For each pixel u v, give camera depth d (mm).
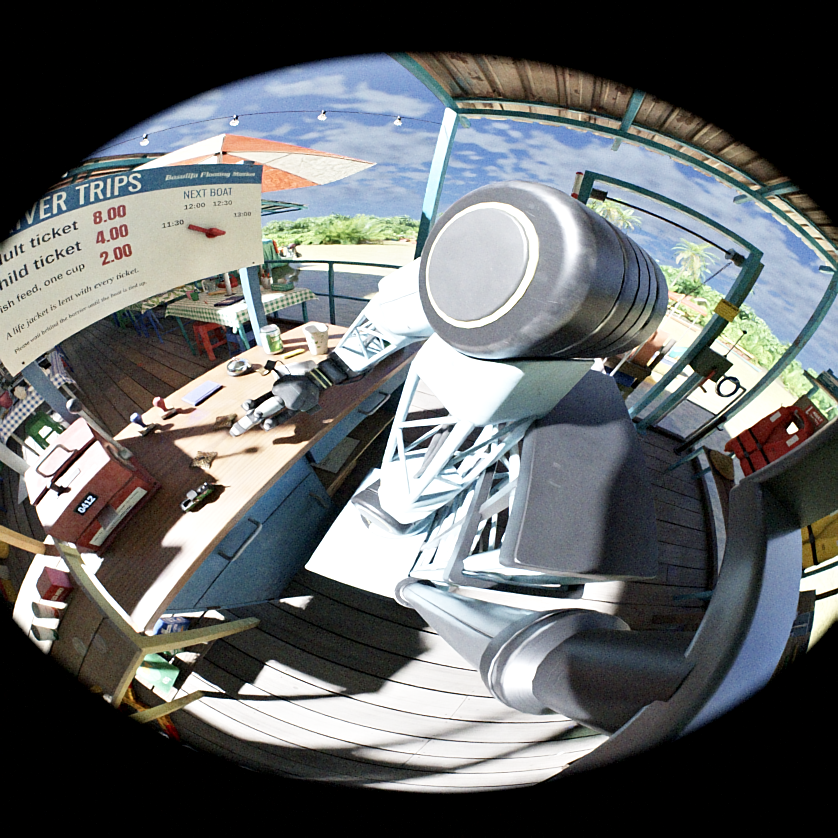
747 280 651
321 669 550
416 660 651
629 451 188
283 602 785
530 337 90
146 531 295
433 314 136
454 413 162
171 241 279
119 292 257
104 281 207
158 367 1859
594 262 59
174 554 284
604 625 52
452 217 93
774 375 942
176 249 307
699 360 1248
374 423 1181
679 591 854
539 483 155
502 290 87
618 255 62
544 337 88
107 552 224
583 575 114
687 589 852
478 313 102
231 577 440
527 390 140
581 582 157
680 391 1530
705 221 526
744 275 641
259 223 436
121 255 200
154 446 438
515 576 265
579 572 110
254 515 477
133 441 431
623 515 140
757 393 1136
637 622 744
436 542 384
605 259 59
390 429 1372
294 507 645
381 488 369
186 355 2049
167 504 351
